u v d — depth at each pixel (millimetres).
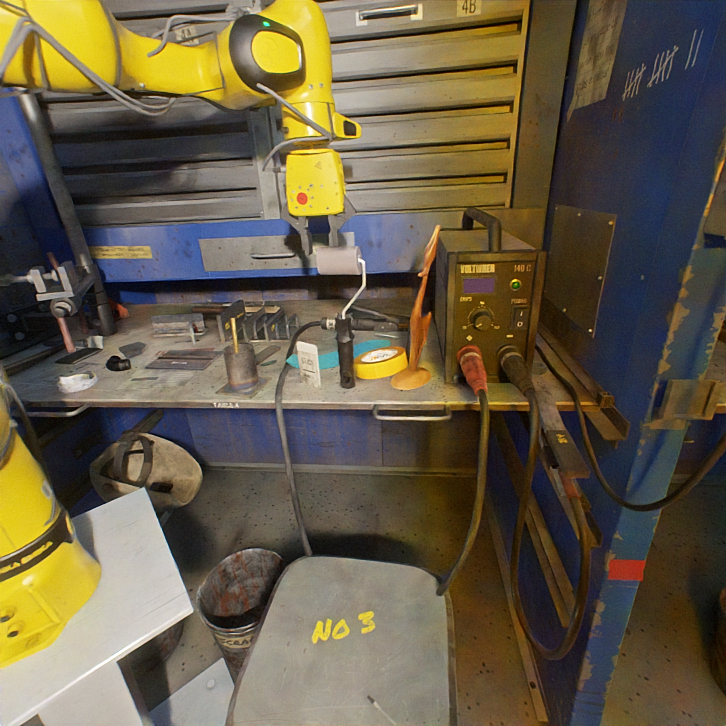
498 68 934
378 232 1055
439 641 647
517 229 1016
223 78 587
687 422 587
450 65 910
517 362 682
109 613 605
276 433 1930
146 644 1148
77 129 1049
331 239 730
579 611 563
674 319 530
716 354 856
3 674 545
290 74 578
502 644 1212
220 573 1251
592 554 766
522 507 642
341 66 930
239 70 556
